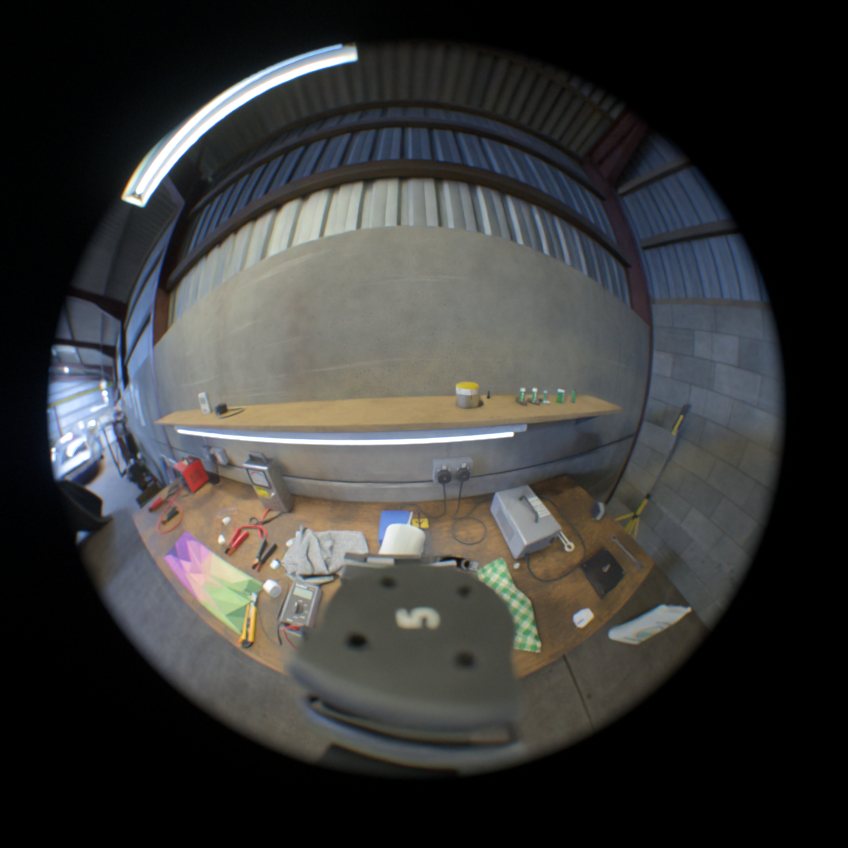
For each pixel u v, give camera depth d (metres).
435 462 0.635
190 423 0.320
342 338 0.525
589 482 0.847
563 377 0.605
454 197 0.494
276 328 0.488
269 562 0.321
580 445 0.724
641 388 0.669
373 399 0.565
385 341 0.538
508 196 0.471
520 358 0.575
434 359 0.564
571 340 0.559
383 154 0.321
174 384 0.450
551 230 0.533
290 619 0.157
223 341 0.461
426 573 0.052
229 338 0.463
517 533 0.411
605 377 0.618
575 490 0.616
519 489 0.591
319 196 0.425
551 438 0.686
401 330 0.531
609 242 0.425
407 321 0.524
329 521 0.576
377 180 0.426
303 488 0.686
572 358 0.582
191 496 0.387
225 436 0.356
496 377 0.591
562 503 0.569
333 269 0.449
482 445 0.664
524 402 0.460
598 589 0.151
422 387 0.587
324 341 0.522
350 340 0.529
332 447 0.631
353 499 0.710
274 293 0.445
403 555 0.128
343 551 0.448
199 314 0.381
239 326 0.457
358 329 0.521
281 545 0.407
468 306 0.517
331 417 0.401
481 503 0.680
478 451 0.671
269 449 0.621
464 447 0.661
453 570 0.053
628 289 0.601
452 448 0.659
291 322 0.489
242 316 0.447
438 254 0.457
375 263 0.457
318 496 0.701
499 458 0.689
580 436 0.705
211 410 0.466
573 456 0.755
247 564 0.270
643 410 0.737
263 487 0.522
